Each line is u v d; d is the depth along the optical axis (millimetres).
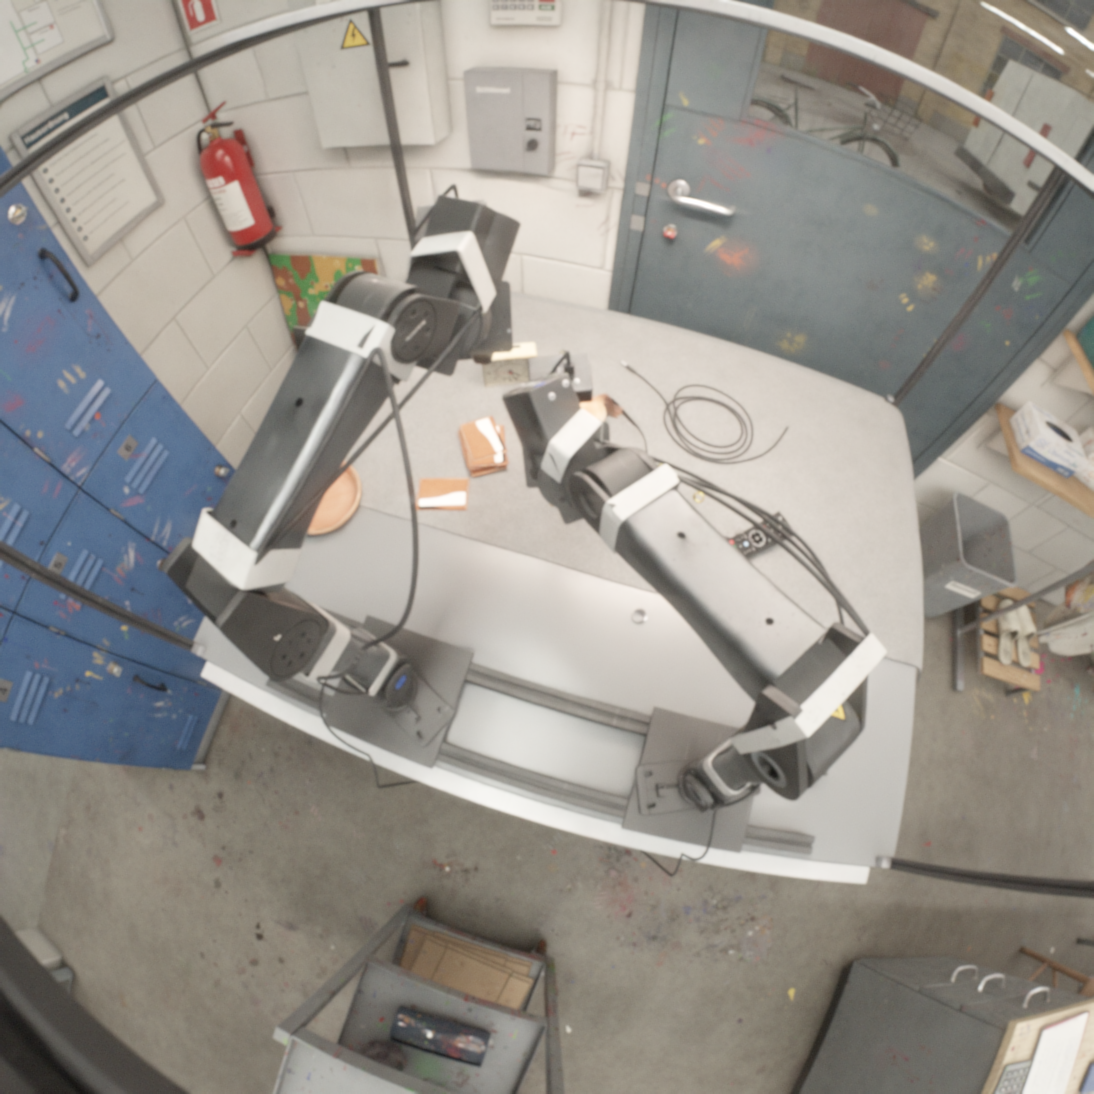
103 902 1015
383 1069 402
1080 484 879
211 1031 870
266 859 1186
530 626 774
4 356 448
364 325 264
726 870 1216
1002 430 961
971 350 905
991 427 1069
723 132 740
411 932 999
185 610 1094
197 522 1071
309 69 696
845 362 1135
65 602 706
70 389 609
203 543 266
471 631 769
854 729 293
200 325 1264
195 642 727
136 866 1106
